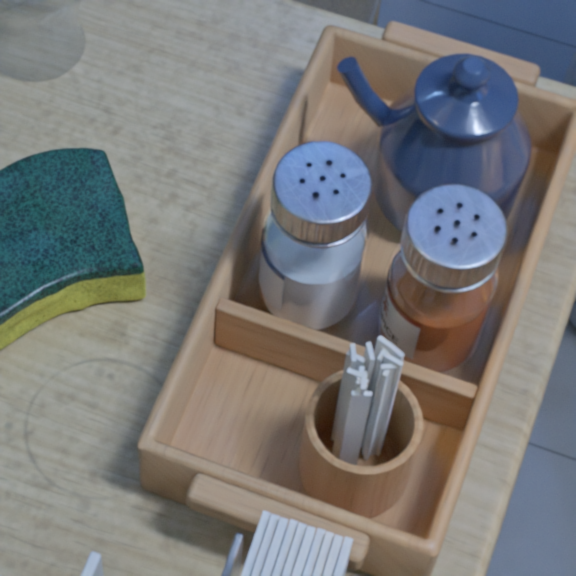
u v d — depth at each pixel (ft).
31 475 2.122
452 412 2.095
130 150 2.374
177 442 2.123
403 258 2.005
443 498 1.965
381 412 1.987
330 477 1.978
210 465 1.984
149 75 2.440
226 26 2.486
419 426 1.966
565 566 4.558
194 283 2.263
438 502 2.076
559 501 4.654
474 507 2.098
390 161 2.169
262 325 2.097
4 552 2.070
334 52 2.345
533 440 4.748
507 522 4.623
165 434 2.065
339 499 2.017
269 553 1.639
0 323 2.146
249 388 2.161
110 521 2.090
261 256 2.131
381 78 2.353
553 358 2.210
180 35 2.477
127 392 2.181
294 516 1.951
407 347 2.115
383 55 2.309
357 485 1.968
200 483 1.973
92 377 2.192
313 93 2.303
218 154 2.369
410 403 1.984
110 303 2.248
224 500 1.962
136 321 2.234
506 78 2.115
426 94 2.101
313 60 2.287
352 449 2.004
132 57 2.457
